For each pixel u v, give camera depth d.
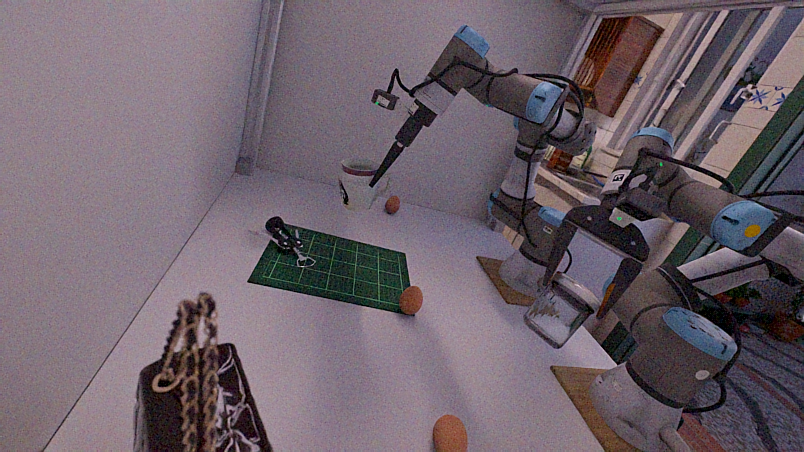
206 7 0.451
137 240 0.399
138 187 0.371
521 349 0.658
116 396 0.356
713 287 0.578
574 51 0.996
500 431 0.478
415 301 0.606
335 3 0.850
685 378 0.491
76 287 0.296
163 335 0.434
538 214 0.826
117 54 0.280
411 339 0.580
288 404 0.410
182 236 0.573
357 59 0.919
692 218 0.484
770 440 1.905
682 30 1.981
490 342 0.644
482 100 0.636
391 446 0.408
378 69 0.941
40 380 0.275
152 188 0.408
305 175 1.034
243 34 0.678
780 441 1.929
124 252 0.372
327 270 0.665
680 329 0.494
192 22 0.416
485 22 0.945
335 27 0.874
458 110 1.044
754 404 2.183
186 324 0.178
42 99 0.213
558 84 0.545
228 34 0.577
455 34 0.555
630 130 2.180
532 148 0.784
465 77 0.573
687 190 0.506
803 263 0.463
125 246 0.371
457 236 1.043
